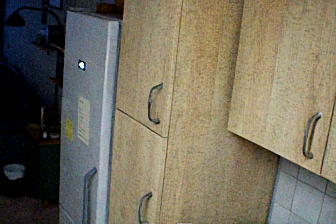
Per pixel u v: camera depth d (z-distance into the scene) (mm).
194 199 1732
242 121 1603
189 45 1525
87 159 2116
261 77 1506
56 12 4396
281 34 1414
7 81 4776
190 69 1554
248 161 1822
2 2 6659
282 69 1421
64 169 2425
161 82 1569
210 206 1786
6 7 6475
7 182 3906
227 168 1773
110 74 1898
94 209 2081
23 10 5566
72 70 2229
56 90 4266
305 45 1332
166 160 1611
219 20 1558
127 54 1781
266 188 1926
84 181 2026
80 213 2252
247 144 1792
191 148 1653
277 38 1431
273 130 1471
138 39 1697
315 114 1296
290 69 1391
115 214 1968
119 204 1925
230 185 1809
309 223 1775
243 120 1598
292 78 1386
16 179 3893
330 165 1274
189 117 1609
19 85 4449
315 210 1744
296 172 1827
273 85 1460
